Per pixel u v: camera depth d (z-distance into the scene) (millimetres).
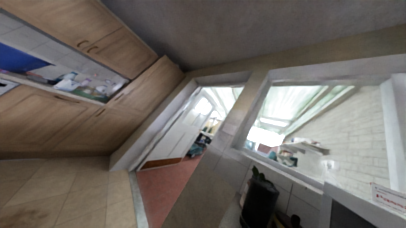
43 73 950
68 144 880
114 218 648
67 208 601
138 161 1142
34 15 713
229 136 552
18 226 471
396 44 426
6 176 628
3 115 631
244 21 714
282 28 664
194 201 437
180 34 1068
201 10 760
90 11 886
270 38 750
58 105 777
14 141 684
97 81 1240
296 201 299
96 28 943
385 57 424
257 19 672
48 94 728
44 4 727
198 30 934
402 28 454
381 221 136
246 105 631
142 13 1009
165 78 1396
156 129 1259
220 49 1041
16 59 652
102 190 785
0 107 614
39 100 708
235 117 615
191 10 790
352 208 175
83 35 900
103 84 1290
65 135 850
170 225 426
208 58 1252
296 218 241
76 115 868
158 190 1010
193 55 1317
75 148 921
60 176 757
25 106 675
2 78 617
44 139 777
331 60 531
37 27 732
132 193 861
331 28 572
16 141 690
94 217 612
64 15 799
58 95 762
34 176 689
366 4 456
